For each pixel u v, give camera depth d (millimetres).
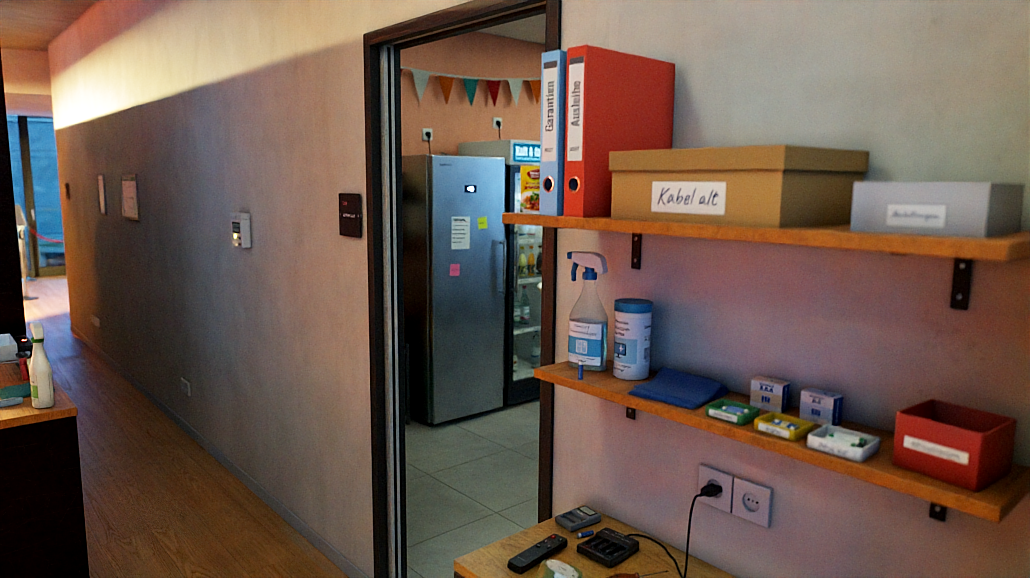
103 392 5378
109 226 5721
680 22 1474
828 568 1331
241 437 3756
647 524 1661
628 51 1583
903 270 1185
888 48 1173
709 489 1479
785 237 1023
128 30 4765
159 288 4736
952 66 1105
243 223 3369
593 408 1762
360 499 2769
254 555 3059
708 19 1423
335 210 2718
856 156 1163
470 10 1974
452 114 5200
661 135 1475
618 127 1376
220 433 4019
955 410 1102
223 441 3990
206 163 3801
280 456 3362
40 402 2216
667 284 1557
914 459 1045
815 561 1350
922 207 938
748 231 1067
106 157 5589
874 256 1219
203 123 3781
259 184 3268
